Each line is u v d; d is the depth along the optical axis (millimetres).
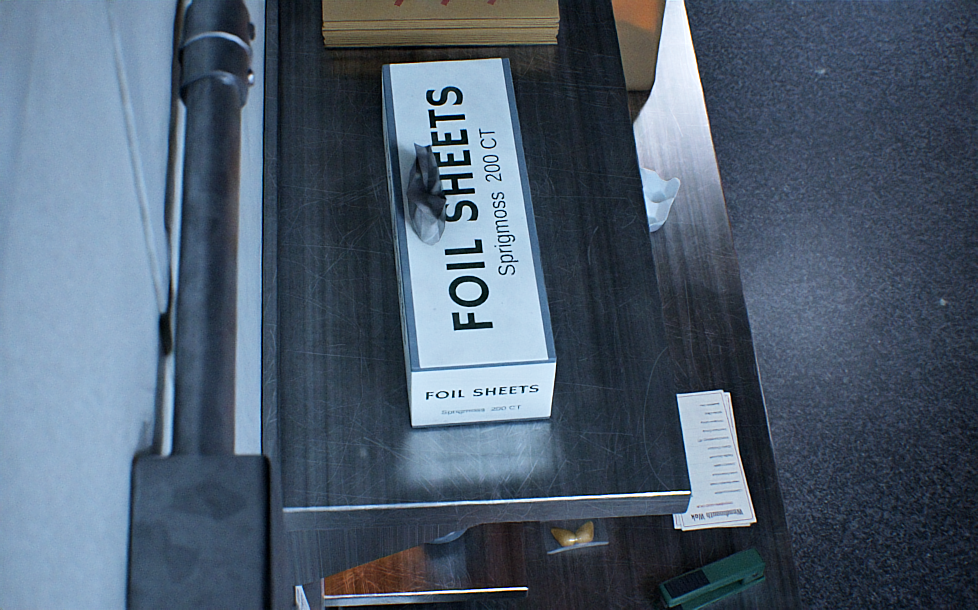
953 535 3315
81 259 460
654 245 2604
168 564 520
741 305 2543
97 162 494
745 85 4006
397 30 1493
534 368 1234
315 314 1337
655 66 2751
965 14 4184
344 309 1341
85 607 441
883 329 3604
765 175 3844
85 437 455
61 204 430
